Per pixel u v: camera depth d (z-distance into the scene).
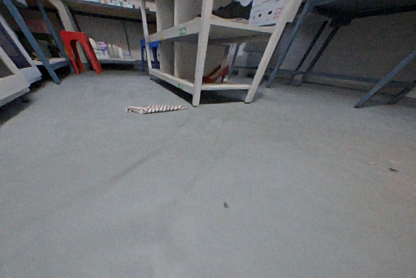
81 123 0.629
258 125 0.716
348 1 1.098
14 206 0.289
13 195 0.310
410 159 0.521
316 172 0.430
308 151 0.530
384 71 1.322
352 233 0.279
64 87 1.188
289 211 0.313
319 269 0.227
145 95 1.106
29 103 0.812
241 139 0.582
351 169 0.452
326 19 1.476
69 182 0.348
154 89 1.309
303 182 0.391
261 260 0.233
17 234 0.247
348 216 0.310
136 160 0.433
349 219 0.304
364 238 0.272
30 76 0.974
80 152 0.452
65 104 0.830
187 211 0.300
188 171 0.404
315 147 0.558
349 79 1.471
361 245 0.261
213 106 0.953
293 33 1.346
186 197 0.329
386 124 0.832
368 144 0.604
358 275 0.223
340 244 0.261
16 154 0.427
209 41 1.225
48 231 0.253
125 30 2.324
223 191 0.350
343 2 1.120
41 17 2.003
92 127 0.602
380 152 0.552
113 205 0.303
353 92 1.532
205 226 0.275
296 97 1.343
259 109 0.951
